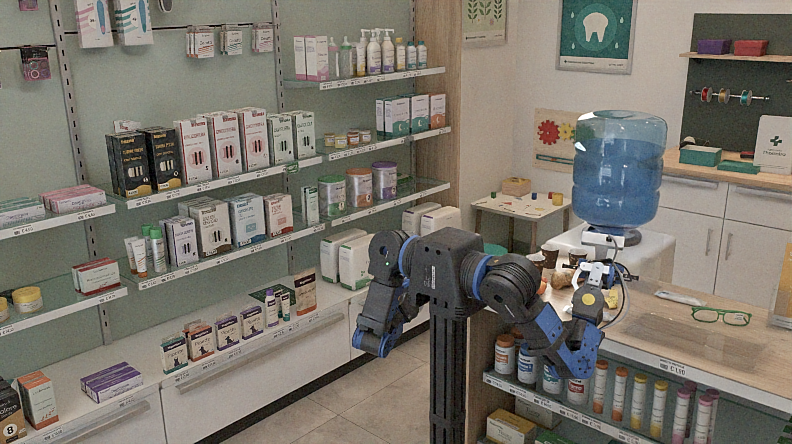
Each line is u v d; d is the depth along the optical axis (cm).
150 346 275.2
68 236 257.9
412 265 150.3
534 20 441.1
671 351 158.7
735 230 333.2
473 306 147.4
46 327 258.6
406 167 393.9
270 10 304.4
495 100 448.9
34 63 230.6
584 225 235.9
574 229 232.1
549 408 190.6
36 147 243.2
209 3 281.8
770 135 327.0
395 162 386.0
